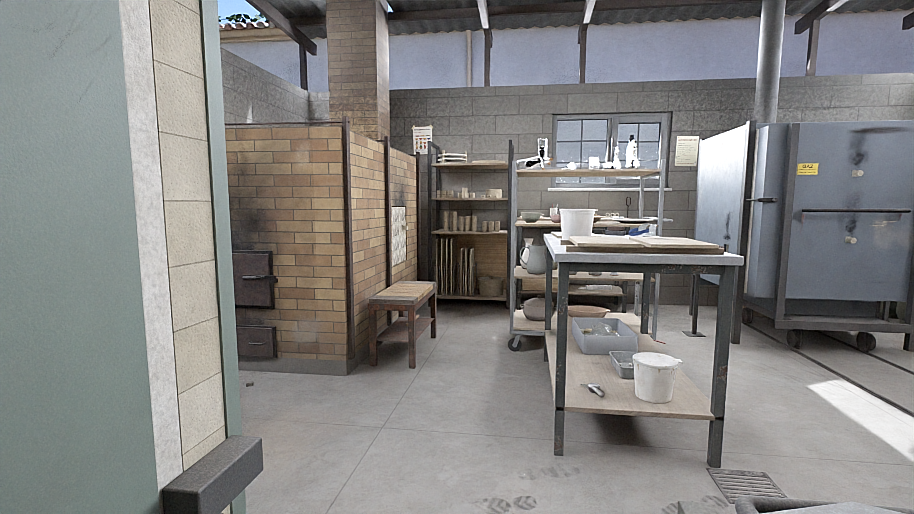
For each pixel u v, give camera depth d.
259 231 2.784
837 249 3.165
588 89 4.734
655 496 1.662
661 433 2.121
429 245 4.675
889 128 3.037
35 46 0.376
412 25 5.167
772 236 3.213
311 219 2.729
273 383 2.700
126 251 0.465
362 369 2.933
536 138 4.862
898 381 2.760
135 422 0.479
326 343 2.809
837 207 3.135
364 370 2.916
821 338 3.652
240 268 2.799
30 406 0.377
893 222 3.099
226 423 0.628
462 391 2.592
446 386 2.663
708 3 4.386
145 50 0.488
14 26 0.360
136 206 0.480
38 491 0.385
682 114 4.639
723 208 3.710
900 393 2.583
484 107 4.899
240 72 3.930
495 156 4.943
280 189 2.734
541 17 4.898
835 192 3.126
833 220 3.148
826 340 3.598
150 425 0.499
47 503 0.392
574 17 4.906
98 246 0.434
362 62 4.474
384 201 3.490
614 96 4.707
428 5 4.694
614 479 1.764
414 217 4.424
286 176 2.720
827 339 3.625
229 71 3.786
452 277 4.750
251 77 4.086
